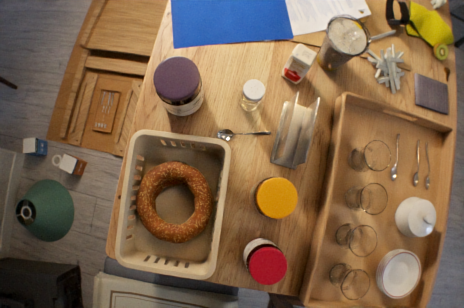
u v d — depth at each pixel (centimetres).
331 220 59.6
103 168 135.4
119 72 136.4
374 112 61.8
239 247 59.6
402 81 63.2
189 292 84.6
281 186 49.5
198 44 63.1
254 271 48.4
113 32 134.4
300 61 52.6
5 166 121.8
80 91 133.6
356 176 60.5
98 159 135.7
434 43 62.9
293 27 63.3
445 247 134.1
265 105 62.1
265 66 62.9
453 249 134.0
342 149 60.9
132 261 52.2
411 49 64.1
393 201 60.1
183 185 60.2
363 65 63.4
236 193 60.5
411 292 58.4
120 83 138.5
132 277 86.6
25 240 131.6
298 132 61.3
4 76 138.9
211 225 59.5
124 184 52.3
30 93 138.1
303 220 60.2
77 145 133.5
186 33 63.3
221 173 55.9
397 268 56.1
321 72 63.0
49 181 132.4
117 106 136.5
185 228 53.9
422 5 65.5
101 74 138.8
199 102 57.1
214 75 62.5
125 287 83.3
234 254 59.4
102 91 137.7
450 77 63.8
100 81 138.5
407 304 58.1
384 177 60.6
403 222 54.5
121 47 133.1
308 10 63.8
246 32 63.1
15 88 137.0
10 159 124.9
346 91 62.7
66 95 137.7
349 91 62.7
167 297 84.0
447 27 60.7
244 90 53.5
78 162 126.4
